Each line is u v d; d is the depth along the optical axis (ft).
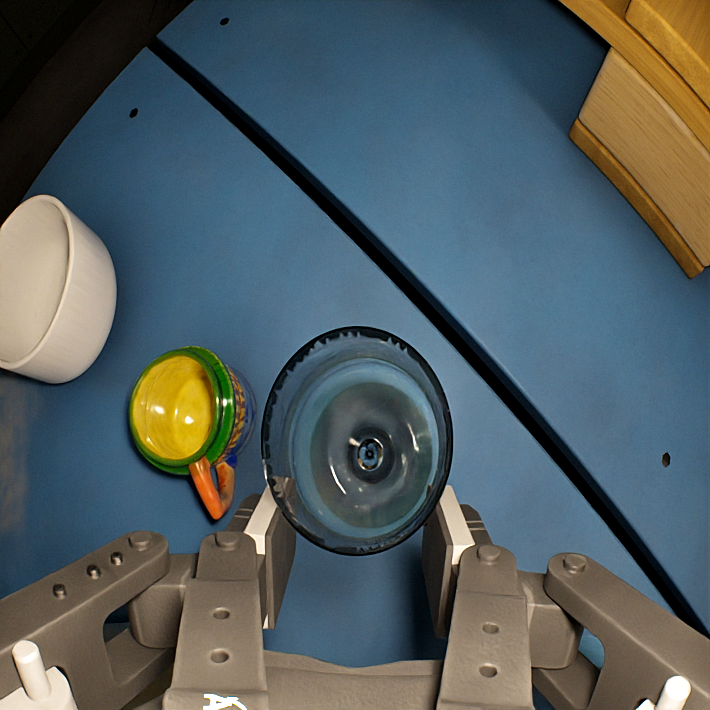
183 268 1.048
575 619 0.235
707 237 0.804
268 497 0.383
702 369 0.910
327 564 0.912
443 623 0.321
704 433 0.882
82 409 1.008
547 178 1.023
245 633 0.187
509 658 0.171
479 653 0.176
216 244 1.051
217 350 1.006
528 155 1.036
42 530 0.962
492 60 1.094
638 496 0.878
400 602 0.887
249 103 1.117
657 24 0.583
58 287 1.047
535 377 0.946
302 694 0.177
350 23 1.146
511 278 0.986
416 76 1.096
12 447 1.007
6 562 0.952
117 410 1.001
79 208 1.111
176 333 1.021
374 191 1.044
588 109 0.904
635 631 0.191
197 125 1.119
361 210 1.038
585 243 0.988
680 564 0.833
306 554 0.918
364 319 0.994
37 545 0.956
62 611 0.192
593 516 0.882
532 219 1.007
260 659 0.171
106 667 0.215
